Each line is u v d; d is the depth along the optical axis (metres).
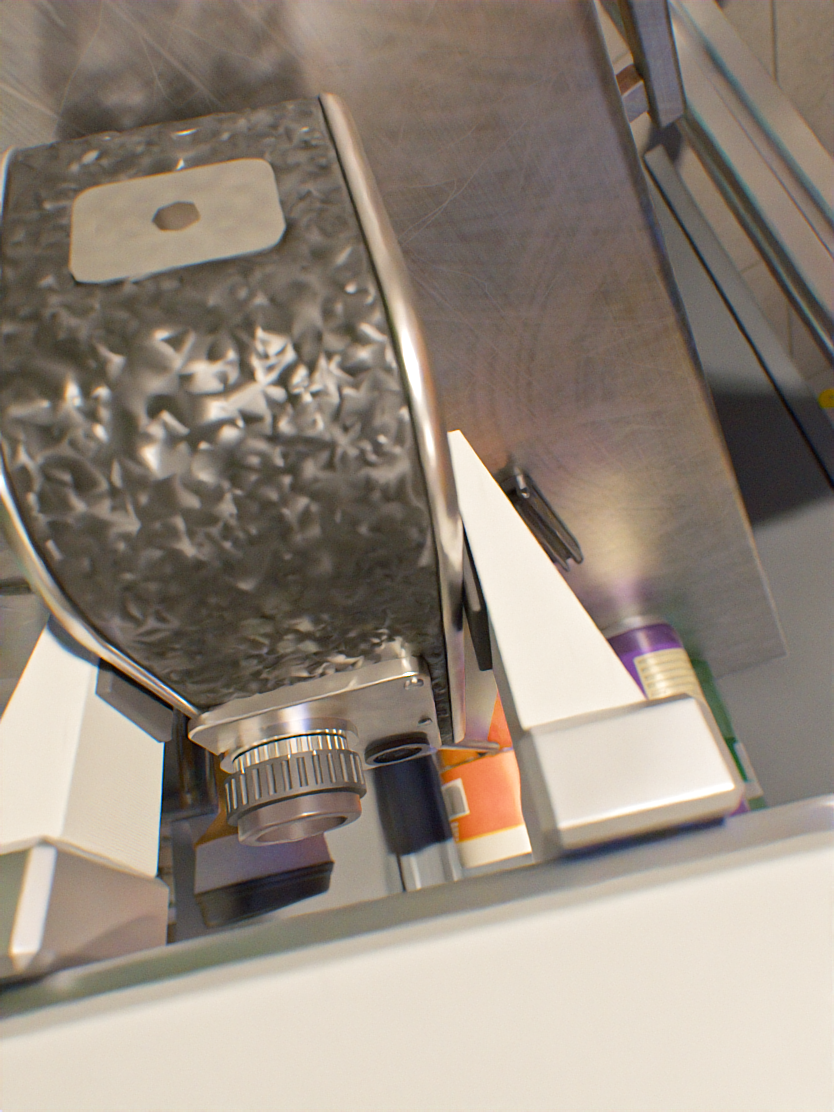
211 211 0.067
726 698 0.754
